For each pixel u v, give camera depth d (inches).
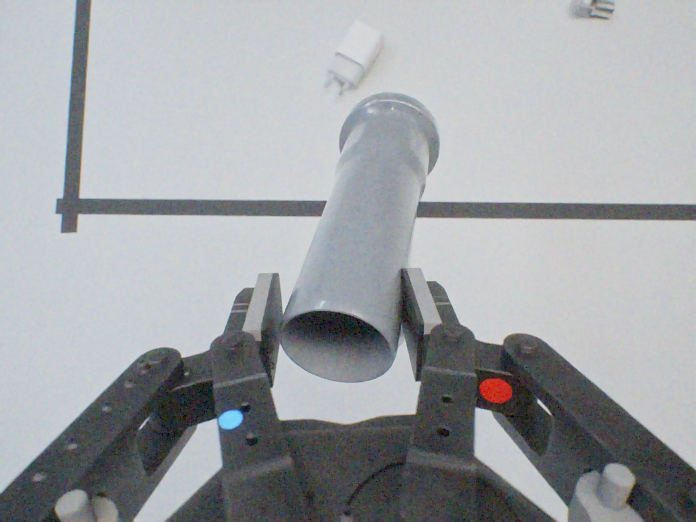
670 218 18.62
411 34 19.99
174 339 18.48
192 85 19.93
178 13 20.41
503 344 4.72
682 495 3.19
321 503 3.22
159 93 19.92
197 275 18.80
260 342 5.13
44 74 20.18
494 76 19.64
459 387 3.89
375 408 17.92
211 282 18.75
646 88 19.39
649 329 18.06
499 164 19.11
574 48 19.71
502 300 18.35
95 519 3.37
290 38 20.11
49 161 19.63
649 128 19.15
